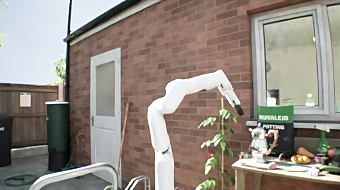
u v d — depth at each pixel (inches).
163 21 88.59
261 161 45.74
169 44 86.05
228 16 68.30
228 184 67.41
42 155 172.58
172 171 38.07
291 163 43.35
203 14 74.98
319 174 35.40
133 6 101.63
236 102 45.22
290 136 48.17
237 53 66.15
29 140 166.99
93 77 129.03
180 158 81.24
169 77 85.78
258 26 64.91
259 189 57.01
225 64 68.95
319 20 52.83
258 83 64.93
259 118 53.48
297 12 57.02
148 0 94.16
